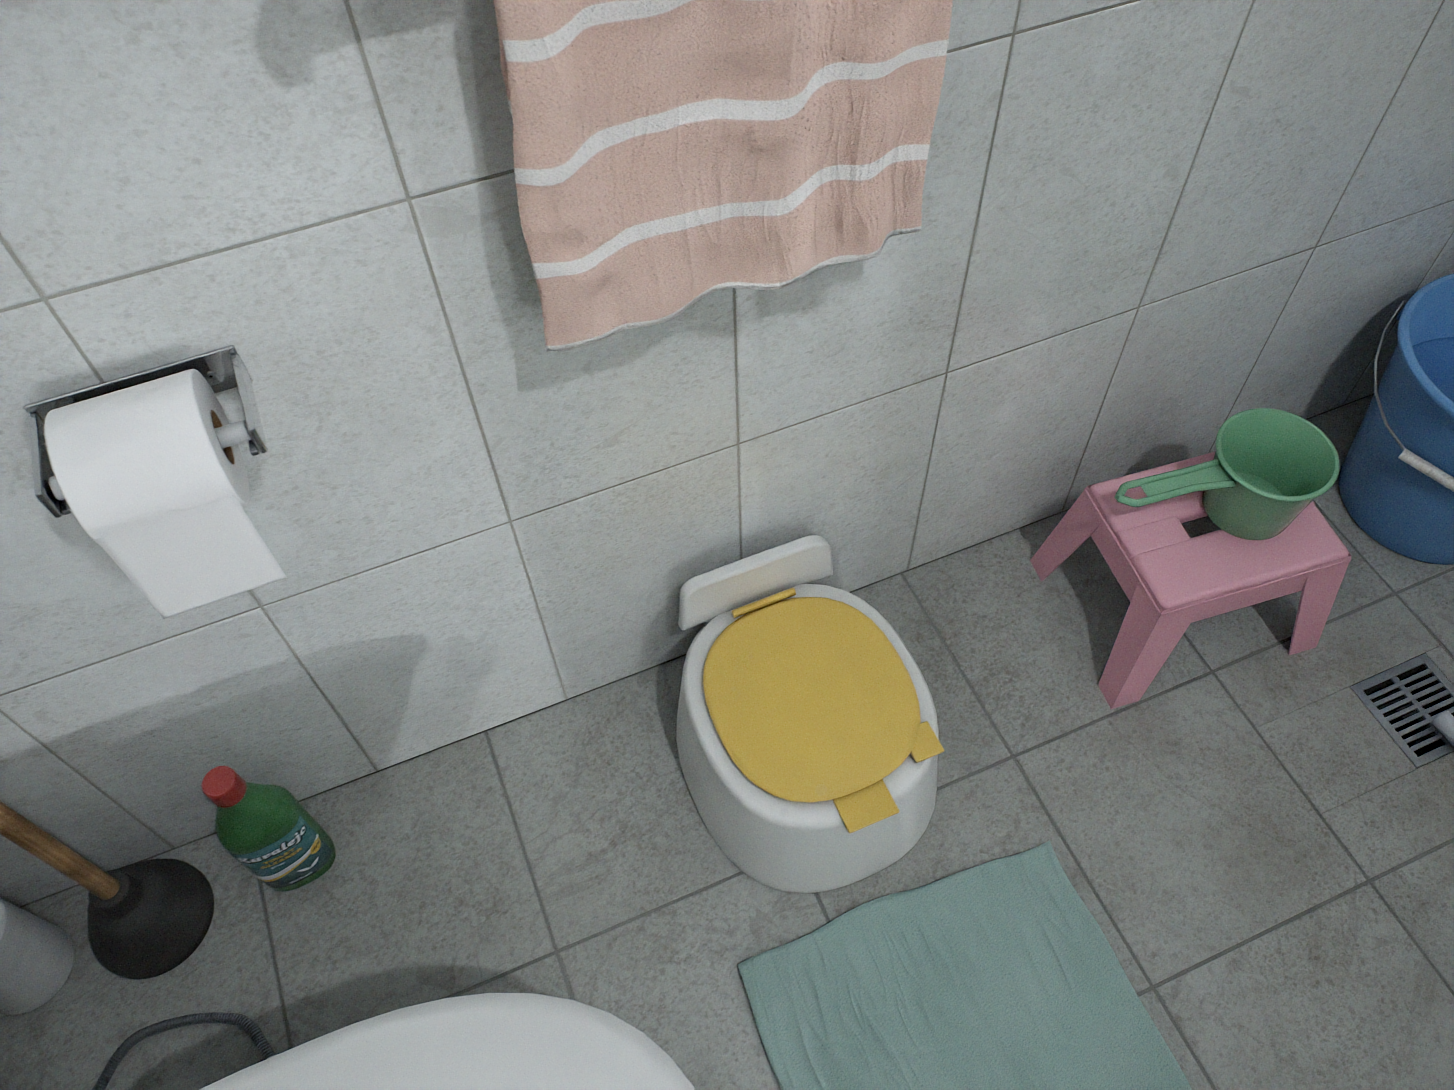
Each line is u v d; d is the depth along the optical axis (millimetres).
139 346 815
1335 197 1283
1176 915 1301
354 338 886
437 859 1353
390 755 1399
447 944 1296
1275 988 1254
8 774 1131
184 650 1092
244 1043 1240
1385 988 1252
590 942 1295
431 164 796
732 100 748
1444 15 1112
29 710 1069
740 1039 1234
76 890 1339
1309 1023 1233
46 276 747
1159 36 981
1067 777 1398
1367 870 1327
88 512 759
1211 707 1448
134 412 765
